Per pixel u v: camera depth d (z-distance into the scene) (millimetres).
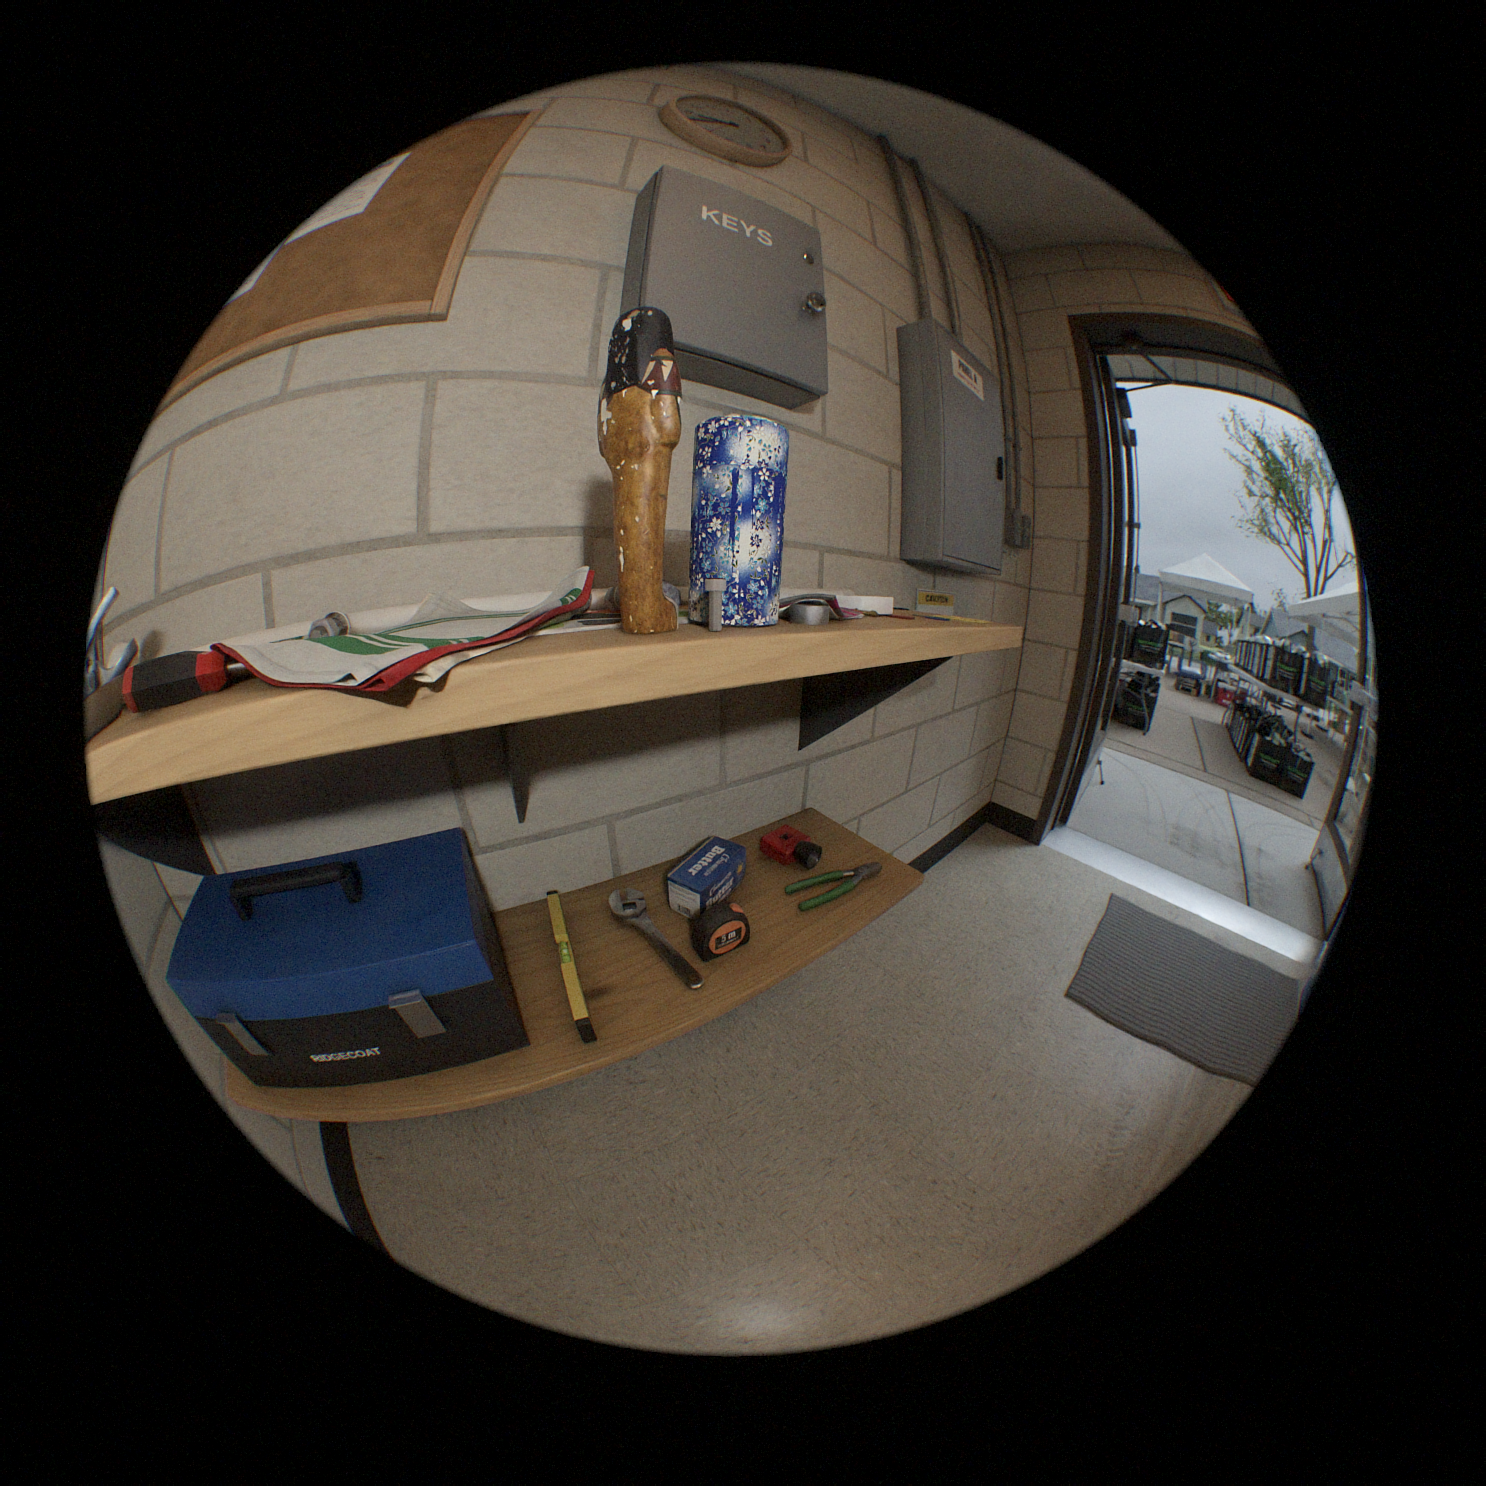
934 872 1327
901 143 382
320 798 353
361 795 387
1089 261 558
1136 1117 308
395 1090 222
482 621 264
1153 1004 576
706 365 433
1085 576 1130
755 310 405
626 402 191
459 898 319
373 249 160
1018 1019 713
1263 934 510
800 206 439
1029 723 1418
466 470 371
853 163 428
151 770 60
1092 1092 442
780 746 756
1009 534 1067
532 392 380
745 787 735
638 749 595
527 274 309
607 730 561
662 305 346
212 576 213
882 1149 483
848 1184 420
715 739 669
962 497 744
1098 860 1235
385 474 319
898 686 572
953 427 679
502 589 437
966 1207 305
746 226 345
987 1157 402
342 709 128
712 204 308
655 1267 251
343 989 205
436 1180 307
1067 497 1109
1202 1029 398
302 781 336
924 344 614
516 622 223
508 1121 501
